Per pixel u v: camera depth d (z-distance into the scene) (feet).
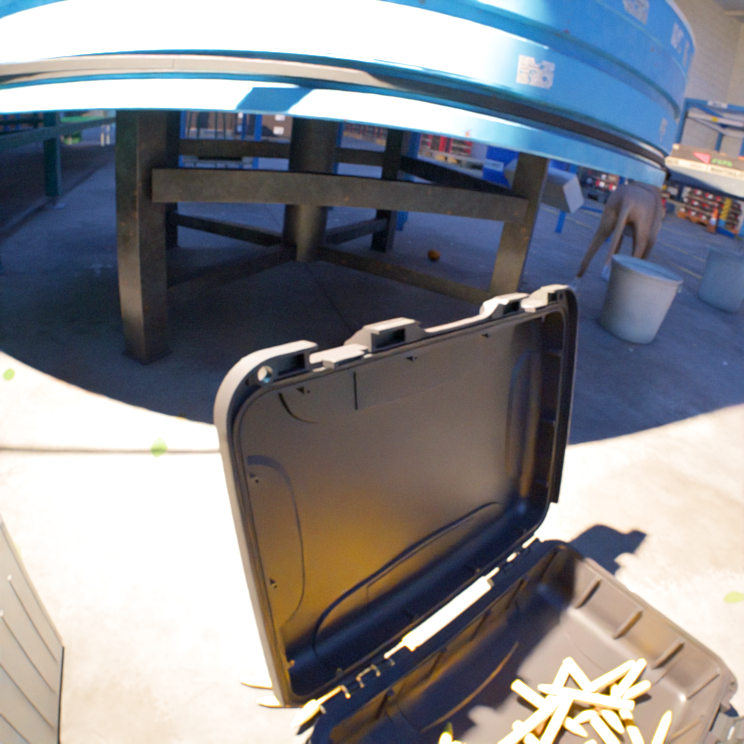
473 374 1.746
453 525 1.848
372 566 1.590
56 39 1.624
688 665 1.672
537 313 1.714
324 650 1.473
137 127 2.784
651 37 2.032
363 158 6.716
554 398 1.983
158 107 1.731
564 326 1.882
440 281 4.804
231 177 3.166
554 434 2.020
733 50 28.417
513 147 2.012
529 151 2.049
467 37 1.698
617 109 2.149
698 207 30.076
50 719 1.245
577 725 1.552
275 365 1.012
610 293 5.649
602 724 1.545
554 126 2.085
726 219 27.395
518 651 1.887
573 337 1.903
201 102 1.720
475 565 1.869
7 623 1.128
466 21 1.678
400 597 1.694
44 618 1.453
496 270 4.459
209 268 4.184
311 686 1.345
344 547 1.479
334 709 1.338
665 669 1.759
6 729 0.932
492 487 2.015
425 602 1.687
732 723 1.334
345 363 1.109
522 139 2.003
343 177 3.423
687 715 1.540
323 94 1.735
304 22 1.584
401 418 1.531
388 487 1.558
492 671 1.784
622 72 2.102
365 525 1.522
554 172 6.174
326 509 1.394
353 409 1.369
